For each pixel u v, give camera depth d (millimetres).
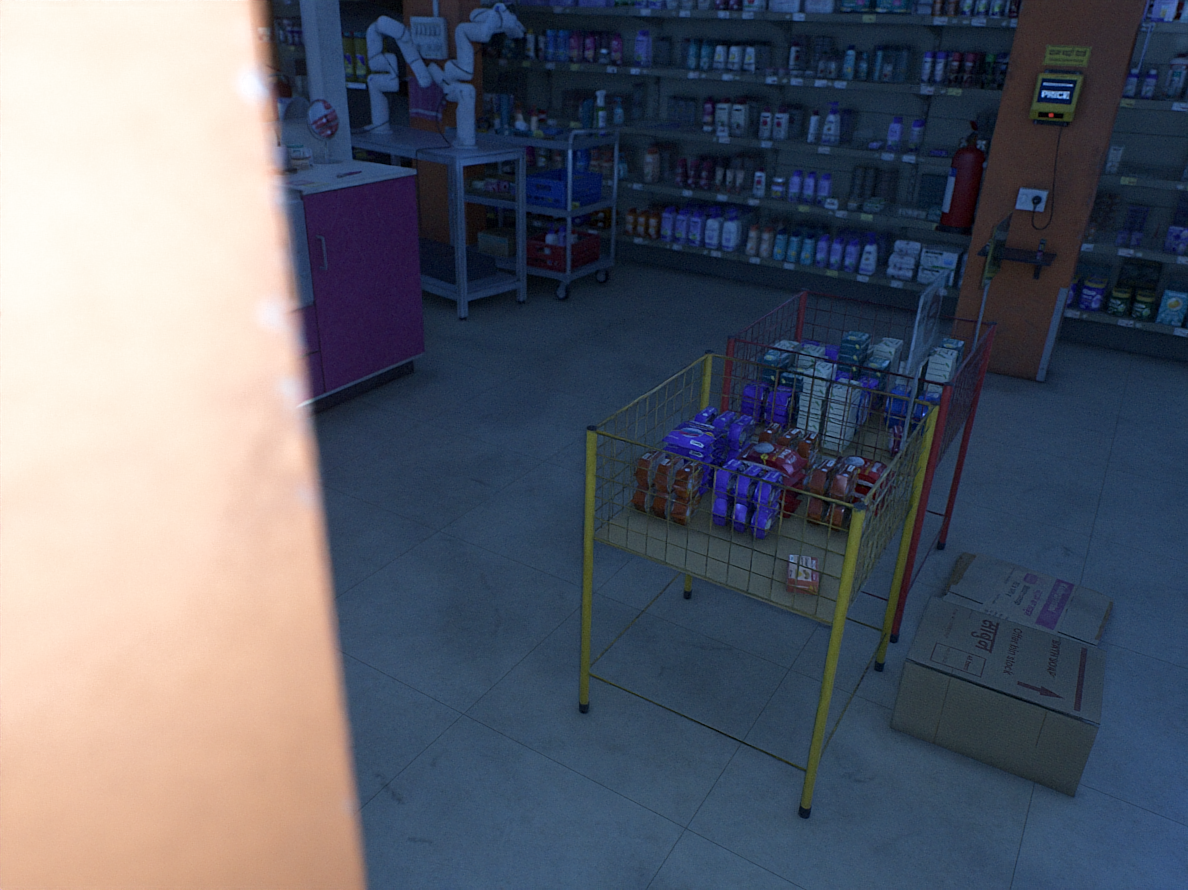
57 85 219
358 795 1915
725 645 2400
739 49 5196
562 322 4830
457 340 4528
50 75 217
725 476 1935
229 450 291
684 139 5933
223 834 333
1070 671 2017
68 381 240
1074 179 3833
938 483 3266
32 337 229
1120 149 4332
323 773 374
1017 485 3268
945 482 3275
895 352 2608
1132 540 2940
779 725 2135
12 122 212
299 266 3319
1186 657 2403
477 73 5446
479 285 4902
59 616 255
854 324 4926
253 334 287
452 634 2412
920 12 5056
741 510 1945
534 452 3411
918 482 2075
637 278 5659
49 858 272
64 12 216
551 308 5050
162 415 267
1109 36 3591
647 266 5931
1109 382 4228
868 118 5267
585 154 5993
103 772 281
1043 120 3811
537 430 3589
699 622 2487
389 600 2543
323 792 378
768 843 1830
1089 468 3407
